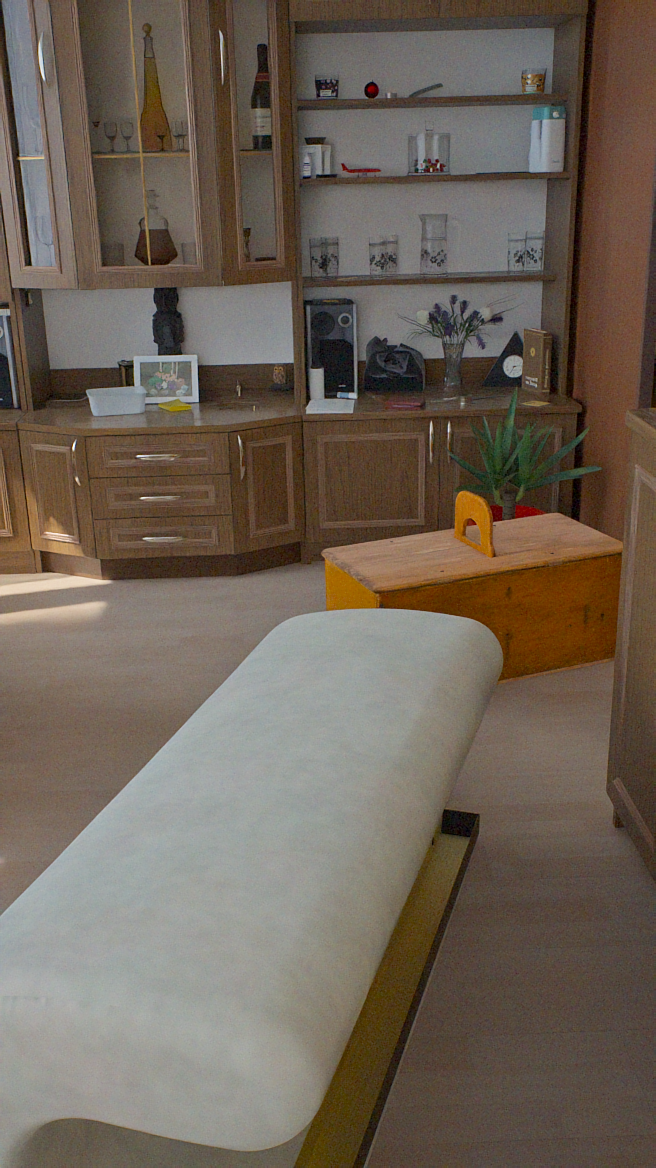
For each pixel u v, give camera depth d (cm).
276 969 111.8
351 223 383.4
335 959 116.2
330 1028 110.2
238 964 112.0
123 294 388.3
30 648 311.5
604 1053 164.7
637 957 184.3
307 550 371.8
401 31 363.5
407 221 383.9
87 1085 111.5
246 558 364.4
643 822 195.5
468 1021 171.3
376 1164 147.3
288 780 144.9
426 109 372.3
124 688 285.6
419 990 170.9
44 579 365.3
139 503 349.0
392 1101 157.0
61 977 112.1
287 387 390.4
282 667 182.3
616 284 321.5
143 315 390.9
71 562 366.5
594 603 285.9
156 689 284.6
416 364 382.1
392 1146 149.9
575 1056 164.2
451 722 166.2
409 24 346.9
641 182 296.9
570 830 219.7
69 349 393.9
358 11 329.8
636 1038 167.4
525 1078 160.5
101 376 396.3
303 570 367.9
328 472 361.2
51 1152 126.7
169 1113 109.2
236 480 348.7
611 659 293.9
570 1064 162.8
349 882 126.6
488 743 253.7
